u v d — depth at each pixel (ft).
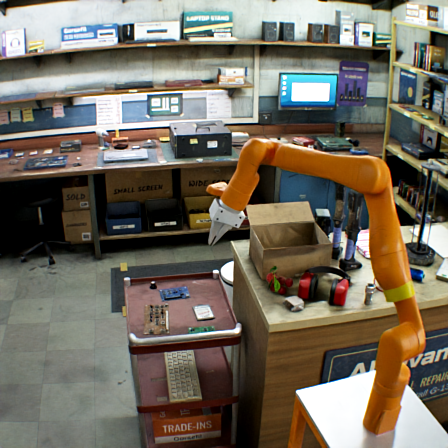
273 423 6.499
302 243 7.166
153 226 13.376
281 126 14.748
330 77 13.825
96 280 12.187
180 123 13.514
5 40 11.585
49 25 12.380
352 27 13.236
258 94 14.301
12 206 14.310
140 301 6.899
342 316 5.782
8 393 8.454
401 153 12.270
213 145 12.692
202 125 13.317
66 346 9.849
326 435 4.178
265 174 14.256
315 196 13.502
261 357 6.207
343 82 14.564
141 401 6.326
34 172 11.897
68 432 7.737
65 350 9.732
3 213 13.586
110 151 13.020
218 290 7.172
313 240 7.129
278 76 14.174
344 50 14.155
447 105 11.239
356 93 14.780
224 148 12.778
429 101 12.062
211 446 7.027
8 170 12.088
